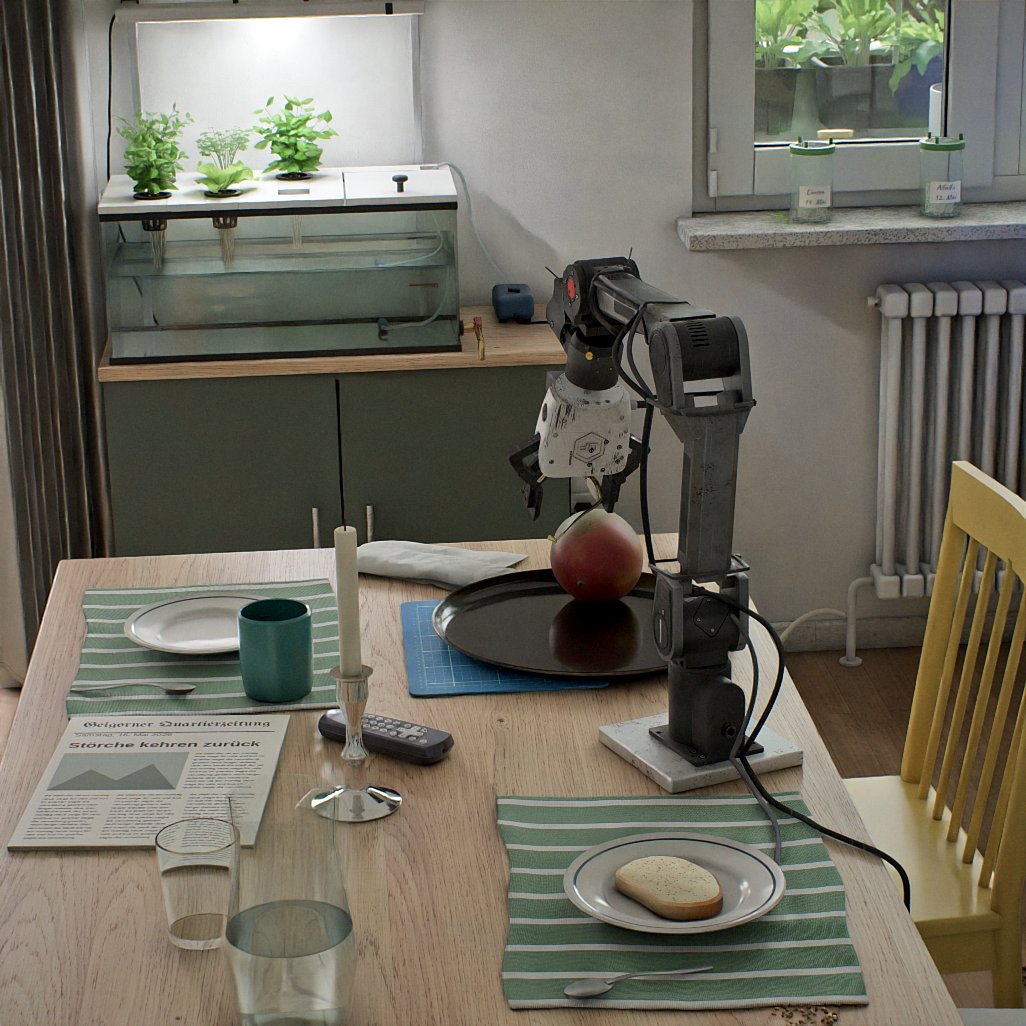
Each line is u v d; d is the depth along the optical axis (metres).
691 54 4.543
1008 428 4.689
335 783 2.509
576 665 2.792
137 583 3.101
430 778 2.516
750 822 2.397
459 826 2.407
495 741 2.603
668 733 2.556
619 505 4.796
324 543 4.401
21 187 4.322
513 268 4.638
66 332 4.492
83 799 2.471
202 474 4.345
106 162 4.519
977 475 3.029
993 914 2.849
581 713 2.671
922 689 3.163
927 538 4.800
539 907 2.236
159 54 4.468
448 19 4.489
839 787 2.475
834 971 2.111
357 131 4.538
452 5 4.482
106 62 4.465
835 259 4.681
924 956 2.139
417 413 4.342
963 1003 3.570
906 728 4.530
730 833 2.374
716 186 4.630
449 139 4.555
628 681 2.756
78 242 4.424
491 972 2.127
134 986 2.116
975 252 4.698
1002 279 4.718
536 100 4.546
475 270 4.633
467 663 2.809
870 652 4.896
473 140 4.559
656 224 4.634
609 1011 2.059
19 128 4.316
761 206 4.680
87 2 4.431
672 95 4.563
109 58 4.290
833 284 4.695
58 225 4.432
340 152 4.547
